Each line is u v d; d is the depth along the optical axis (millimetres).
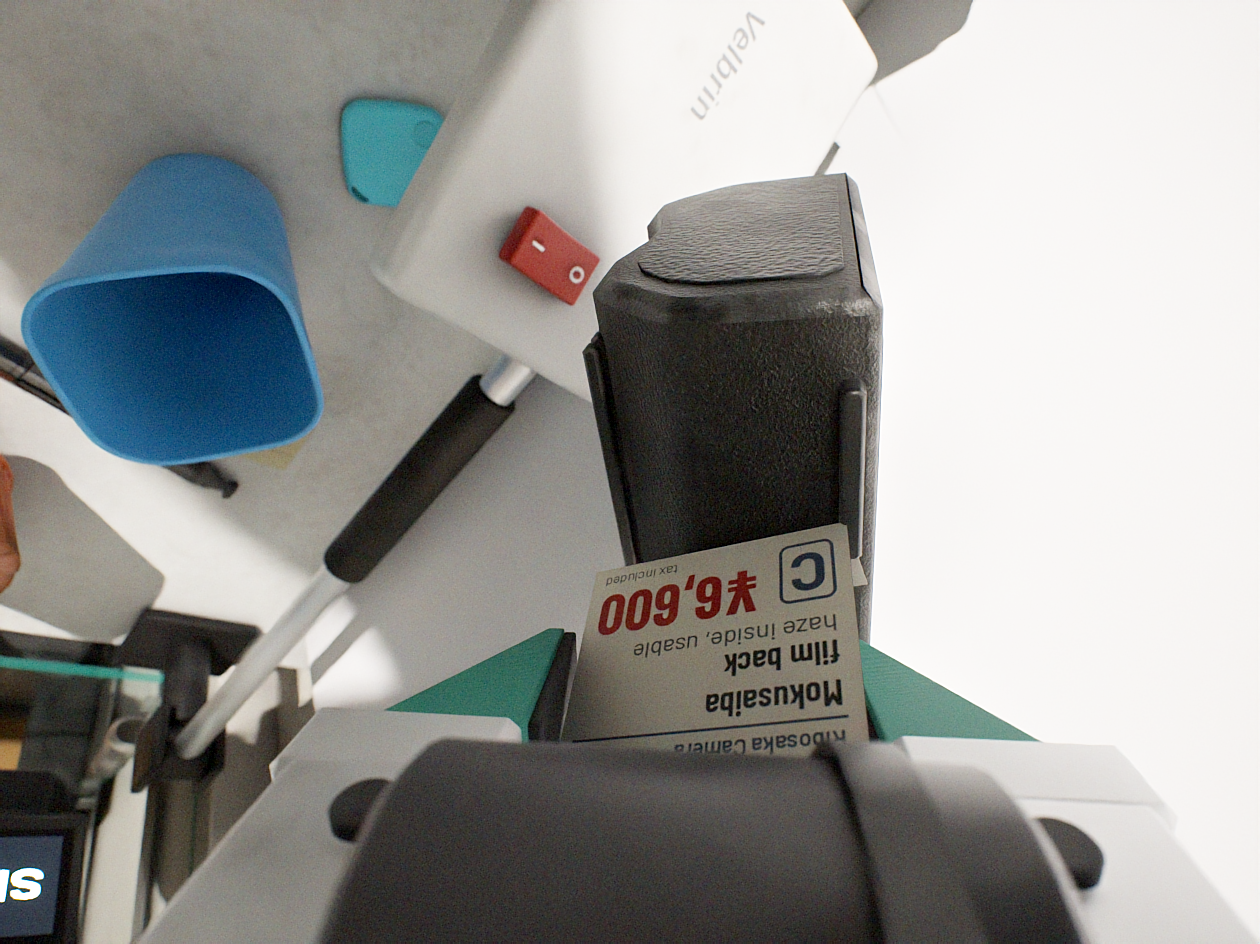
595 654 110
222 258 178
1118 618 178
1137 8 216
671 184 206
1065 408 199
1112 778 71
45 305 176
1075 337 202
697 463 110
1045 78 229
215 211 202
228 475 337
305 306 292
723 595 106
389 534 282
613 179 195
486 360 343
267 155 249
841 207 131
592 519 307
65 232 243
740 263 107
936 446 220
